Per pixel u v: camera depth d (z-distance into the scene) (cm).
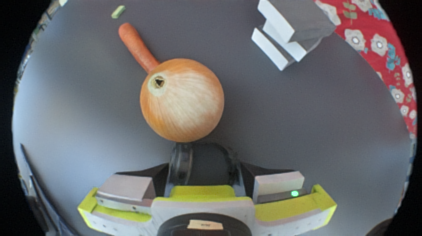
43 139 18.9
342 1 16.8
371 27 15.9
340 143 21.3
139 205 8.8
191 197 8.3
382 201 18.9
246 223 8.0
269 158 20.5
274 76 22.7
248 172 14.4
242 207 7.7
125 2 25.3
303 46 17.9
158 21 24.0
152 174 12.9
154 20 24.0
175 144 16.9
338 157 20.8
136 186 10.5
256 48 23.5
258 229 8.2
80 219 17.0
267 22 19.2
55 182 17.7
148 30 23.5
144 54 20.4
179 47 23.0
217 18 24.4
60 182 17.9
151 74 13.0
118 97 21.2
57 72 21.8
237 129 21.0
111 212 8.6
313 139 21.2
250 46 23.5
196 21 24.1
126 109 20.9
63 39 23.6
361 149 21.2
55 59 22.4
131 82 21.7
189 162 15.7
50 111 20.1
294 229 8.6
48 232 10.3
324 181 20.1
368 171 20.5
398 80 18.4
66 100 20.7
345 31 23.7
